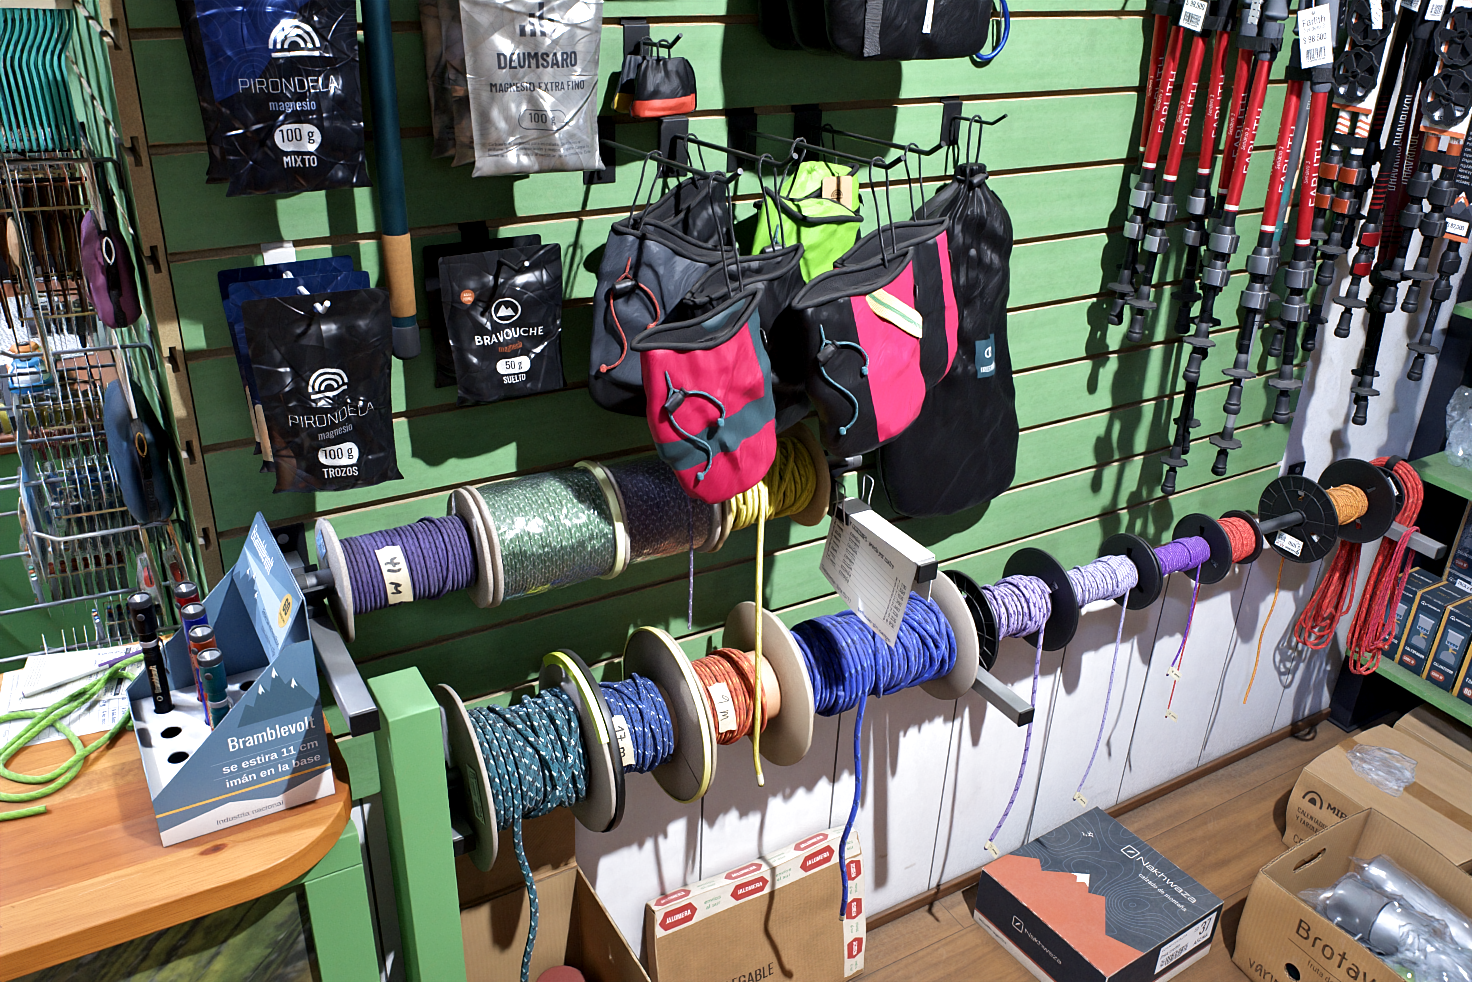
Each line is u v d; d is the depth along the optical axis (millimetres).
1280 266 2030
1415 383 2436
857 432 1281
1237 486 2215
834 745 1955
